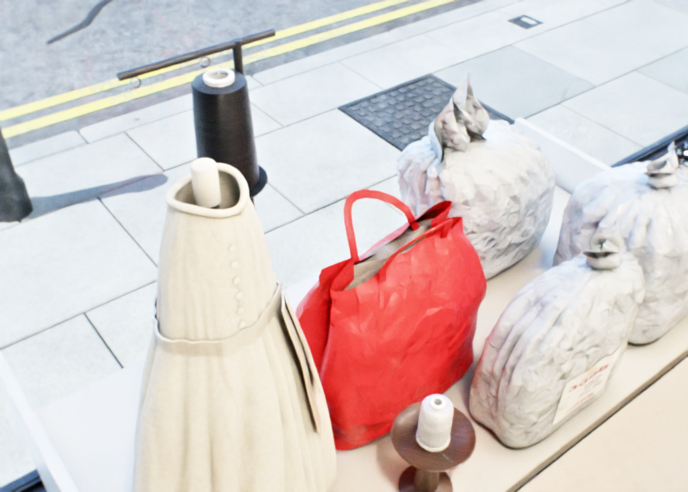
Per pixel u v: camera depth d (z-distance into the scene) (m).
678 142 2.414
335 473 1.095
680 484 1.072
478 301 1.137
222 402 0.793
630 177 1.252
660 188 1.220
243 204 0.707
